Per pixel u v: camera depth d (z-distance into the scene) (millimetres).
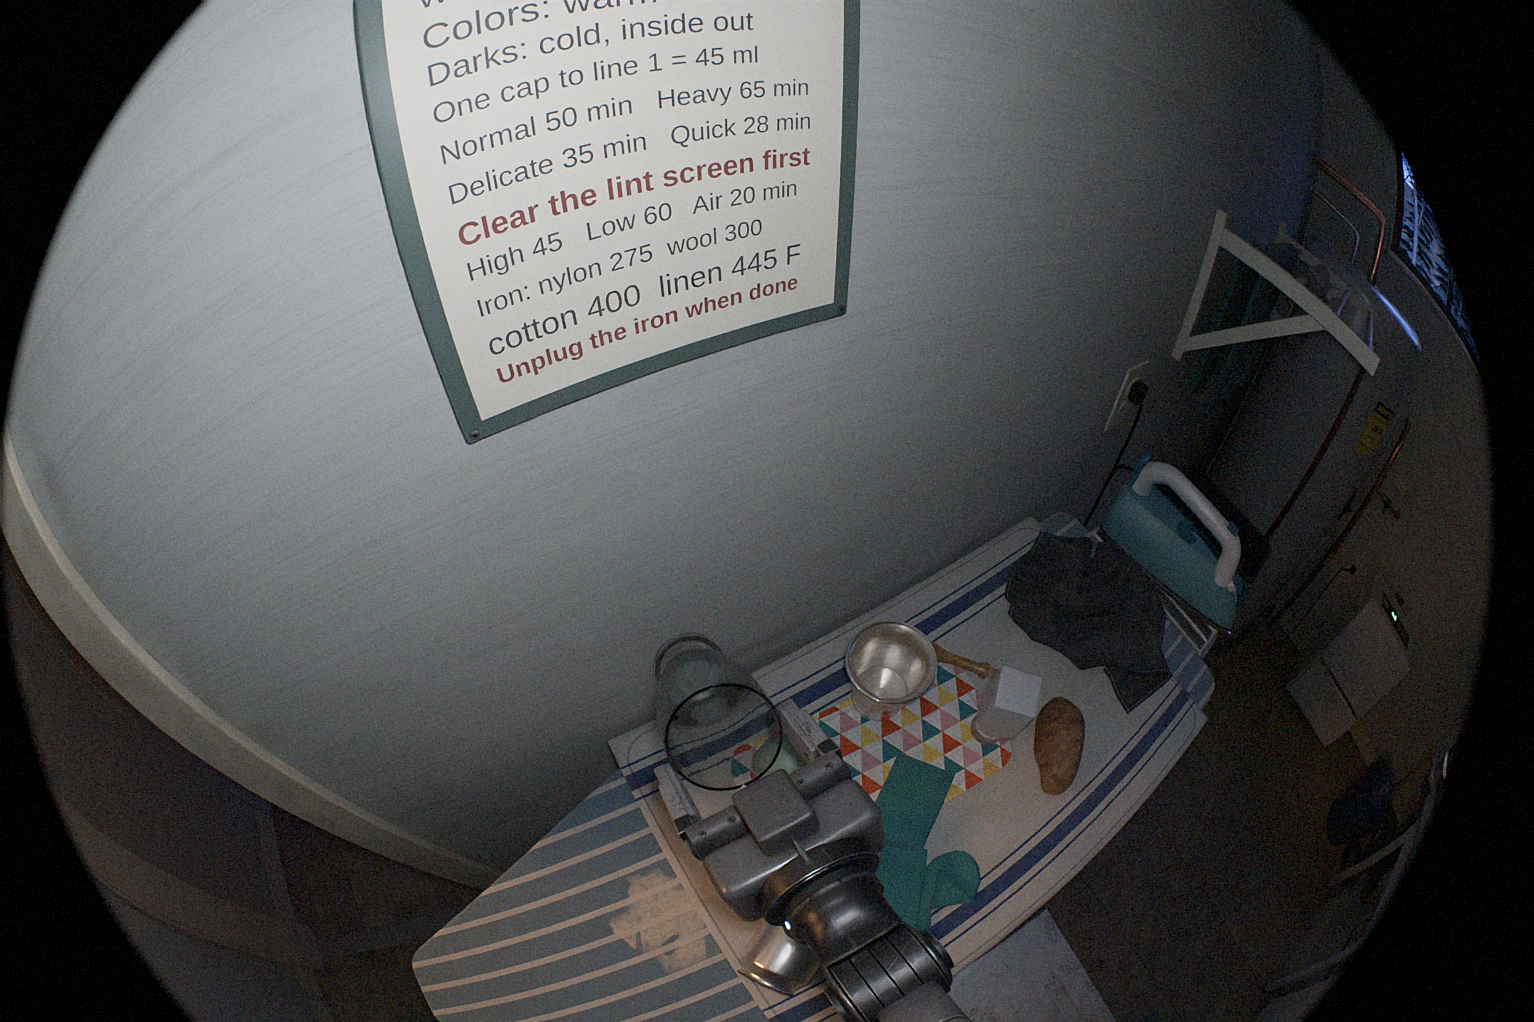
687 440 367
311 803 384
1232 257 652
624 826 511
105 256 85
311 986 777
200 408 174
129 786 532
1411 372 545
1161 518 680
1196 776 1231
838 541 545
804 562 539
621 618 457
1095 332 544
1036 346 499
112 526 156
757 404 376
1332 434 819
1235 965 735
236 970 522
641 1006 382
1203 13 243
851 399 419
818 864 245
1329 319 408
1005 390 521
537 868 474
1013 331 463
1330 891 709
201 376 166
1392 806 721
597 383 294
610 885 468
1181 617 1056
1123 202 413
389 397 241
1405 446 779
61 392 92
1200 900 954
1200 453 1438
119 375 126
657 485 380
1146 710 552
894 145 281
